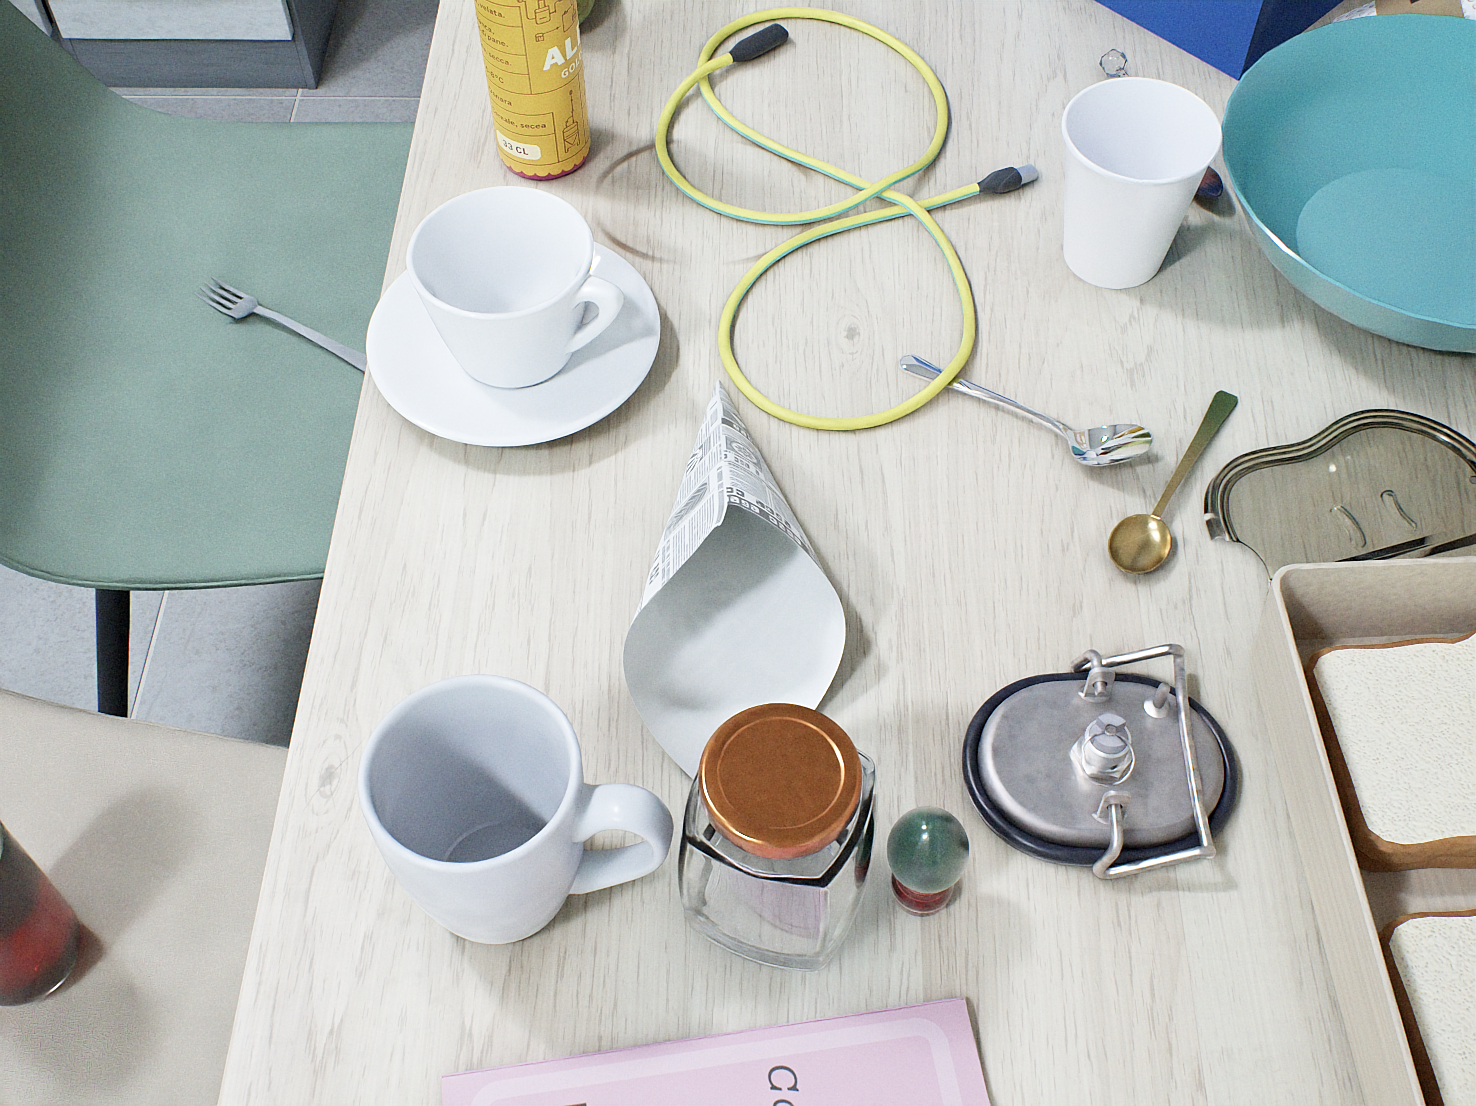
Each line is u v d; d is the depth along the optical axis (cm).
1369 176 96.3
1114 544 81.7
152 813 104.8
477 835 72.8
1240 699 77.1
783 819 62.5
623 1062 67.1
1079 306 91.4
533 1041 68.3
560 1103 66.2
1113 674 73.9
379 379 86.3
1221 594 80.4
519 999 69.3
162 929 100.8
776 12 105.5
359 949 70.6
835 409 87.4
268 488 119.6
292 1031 68.6
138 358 127.7
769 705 65.3
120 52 213.6
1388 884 71.3
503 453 86.0
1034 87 101.9
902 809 74.1
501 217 86.8
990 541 82.4
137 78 216.8
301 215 136.2
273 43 211.8
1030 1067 67.4
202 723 163.1
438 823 71.4
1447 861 71.0
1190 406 87.2
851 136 99.6
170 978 99.1
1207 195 94.4
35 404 122.0
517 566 81.9
